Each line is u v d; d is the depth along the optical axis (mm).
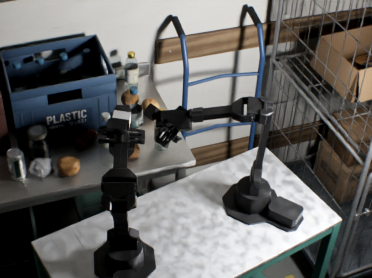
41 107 2345
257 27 2719
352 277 2904
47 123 2400
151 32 2737
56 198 2346
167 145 2226
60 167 2296
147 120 2600
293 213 2231
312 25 2890
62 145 2467
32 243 2156
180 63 2899
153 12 2676
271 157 2530
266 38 2954
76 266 2091
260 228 2245
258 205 2257
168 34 2775
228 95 3127
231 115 2059
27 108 2325
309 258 2991
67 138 2481
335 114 3171
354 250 2769
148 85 2781
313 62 2784
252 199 2238
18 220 2953
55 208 3110
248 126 3315
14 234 2968
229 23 2852
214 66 2980
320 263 2437
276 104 3285
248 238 2209
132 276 2003
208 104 3119
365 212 2600
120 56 2760
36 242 2160
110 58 2748
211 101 3113
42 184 2303
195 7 2734
